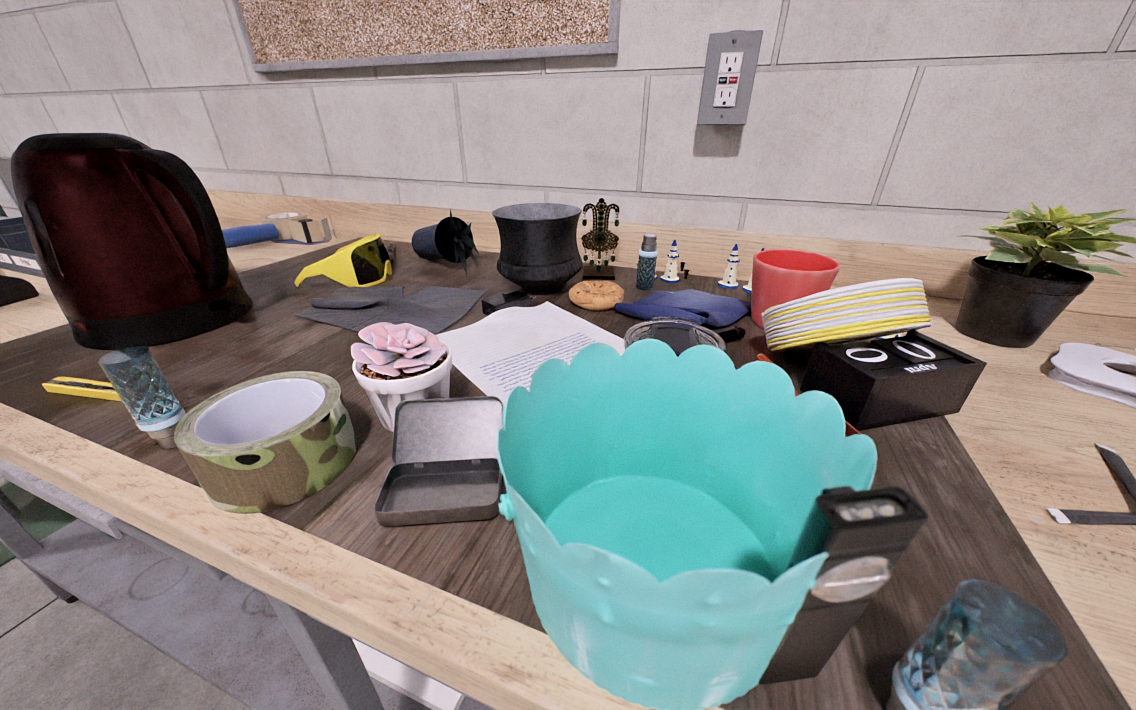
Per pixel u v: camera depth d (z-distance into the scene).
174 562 1.034
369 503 0.333
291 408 0.398
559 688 0.225
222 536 0.308
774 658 0.203
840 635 0.195
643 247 0.719
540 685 0.227
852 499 0.153
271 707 0.779
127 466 0.370
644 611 0.167
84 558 1.043
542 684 0.227
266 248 0.998
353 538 0.305
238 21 0.996
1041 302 0.520
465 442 0.373
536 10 0.751
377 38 0.878
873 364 0.410
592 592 0.174
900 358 0.426
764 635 0.180
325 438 0.338
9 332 0.603
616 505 0.328
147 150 0.506
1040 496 0.341
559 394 0.296
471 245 0.829
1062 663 0.235
